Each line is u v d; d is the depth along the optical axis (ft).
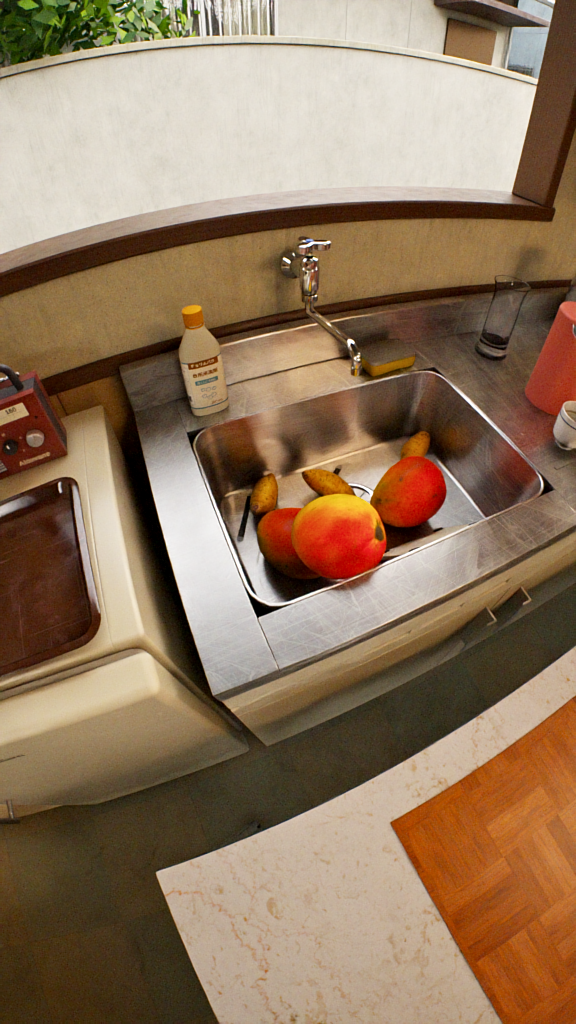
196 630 1.555
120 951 2.346
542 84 1.822
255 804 3.219
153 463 2.078
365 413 2.671
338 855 1.261
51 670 1.295
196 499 1.939
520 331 3.024
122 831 2.994
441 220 2.235
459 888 1.161
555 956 0.961
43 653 1.236
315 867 1.234
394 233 2.208
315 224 1.979
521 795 1.355
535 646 4.093
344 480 2.750
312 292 2.046
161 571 2.419
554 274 2.945
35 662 1.215
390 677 2.912
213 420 2.275
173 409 2.337
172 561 1.736
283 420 2.433
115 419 2.419
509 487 2.309
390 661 2.355
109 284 1.805
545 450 2.179
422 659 2.908
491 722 1.550
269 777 3.369
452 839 1.274
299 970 1.002
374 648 1.929
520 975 0.936
